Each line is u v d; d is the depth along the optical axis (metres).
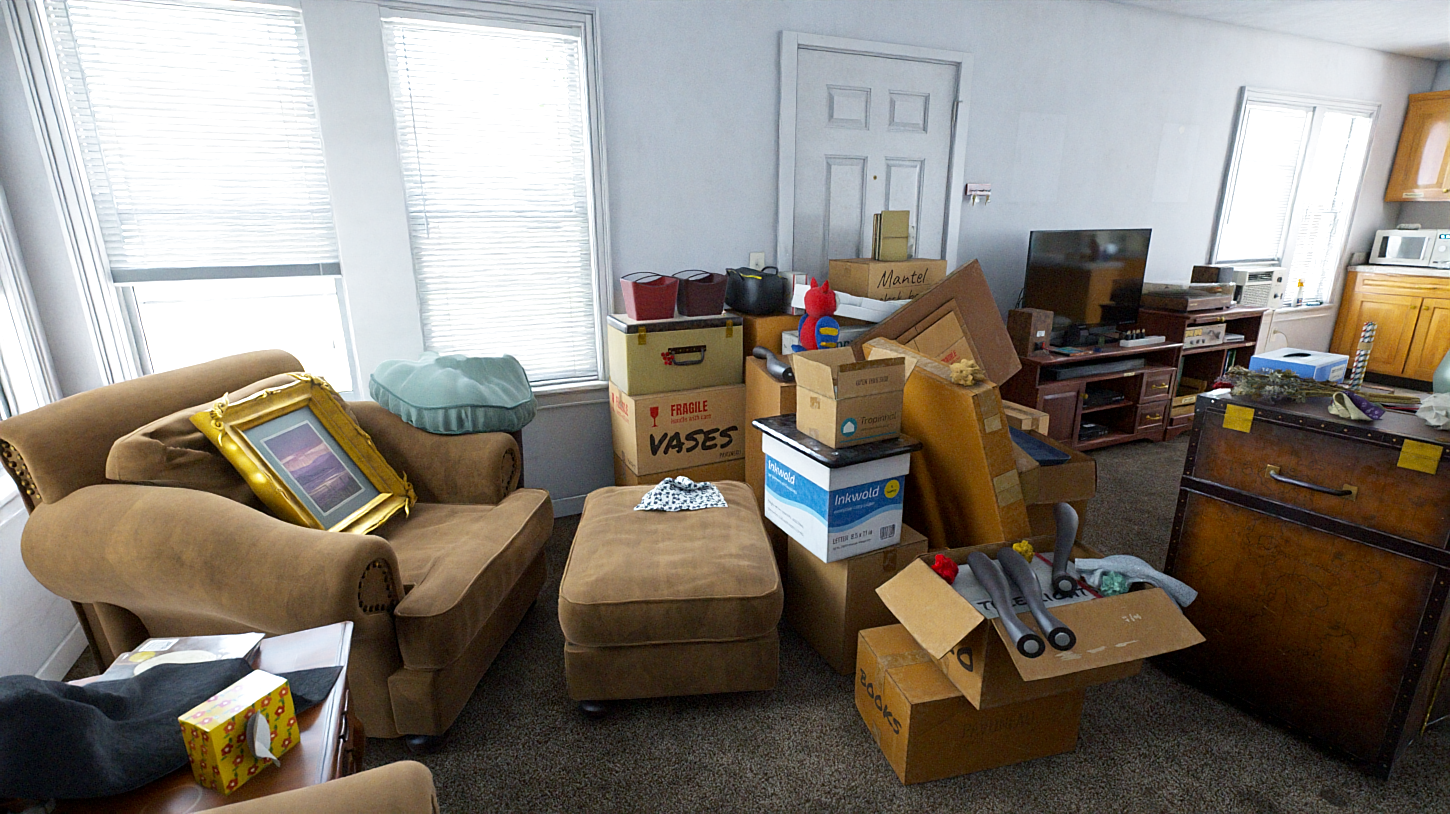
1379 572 1.539
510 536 1.942
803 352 1.997
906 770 1.591
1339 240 5.205
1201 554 1.852
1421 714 1.666
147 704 1.081
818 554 1.883
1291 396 1.722
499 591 1.811
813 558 2.045
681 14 2.732
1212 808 1.550
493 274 2.700
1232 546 1.785
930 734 1.577
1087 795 1.578
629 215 2.846
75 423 1.555
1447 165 4.948
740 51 2.871
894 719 1.624
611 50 2.654
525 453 2.913
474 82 2.499
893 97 3.252
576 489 3.054
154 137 2.163
